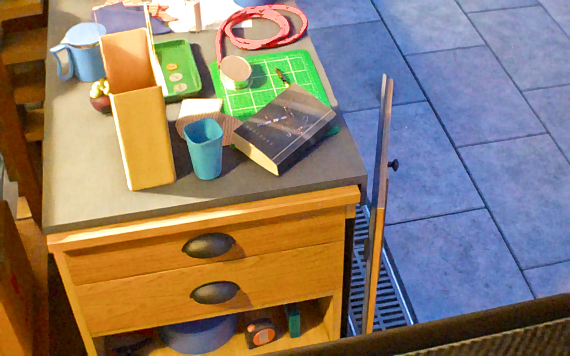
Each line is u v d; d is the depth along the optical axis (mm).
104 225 1420
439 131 2949
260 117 1510
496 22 3491
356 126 2981
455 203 2674
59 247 1400
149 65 1503
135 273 1521
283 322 1893
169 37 1821
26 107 3123
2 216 2008
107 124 1596
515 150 2863
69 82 1705
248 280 1602
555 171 2776
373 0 3641
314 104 1539
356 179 1472
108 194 1448
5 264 1914
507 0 3628
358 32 3448
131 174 1423
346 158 1502
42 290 2213
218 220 1436
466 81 3173
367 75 3215
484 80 3176
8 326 1703
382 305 2372
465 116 3011
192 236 1484
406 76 3205
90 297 1541
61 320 2356
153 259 1504
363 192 1499
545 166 2797
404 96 3109
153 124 1364
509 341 148
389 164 1984
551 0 3627
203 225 1437
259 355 226
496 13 3546
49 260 2532
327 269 1630
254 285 1617
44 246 2335
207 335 1788
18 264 2067
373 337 229
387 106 1769
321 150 1521
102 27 1674
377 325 2319
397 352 228
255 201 1456
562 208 2642
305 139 1493
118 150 1536
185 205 1427
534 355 146
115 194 1447
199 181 1467
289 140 1484
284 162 1468
